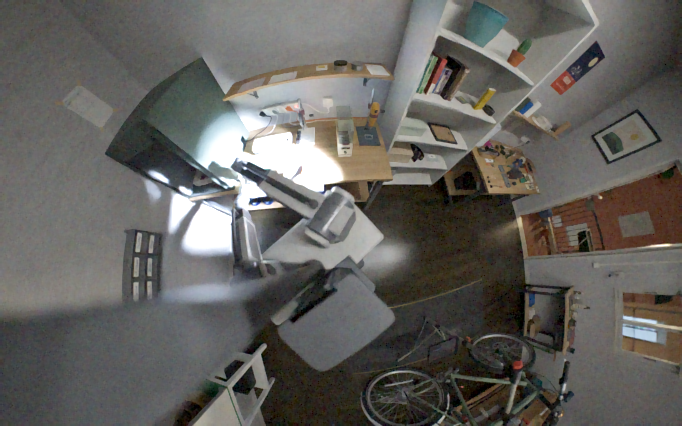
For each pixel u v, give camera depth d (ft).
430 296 4.482
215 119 1.984
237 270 1.339
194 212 3.201
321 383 3.558
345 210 1.409
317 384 3.538
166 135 1.067
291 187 1.577
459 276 4.629
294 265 1.832
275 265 1.593
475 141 2.785
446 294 4.458
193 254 3.003
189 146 1.513
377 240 1.915
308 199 1.389
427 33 0.927
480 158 3.211
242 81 1.936
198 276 3.026
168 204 2.286
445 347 2.335
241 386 2.348
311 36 1.444
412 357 3.799
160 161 1.844
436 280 4.647
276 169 3.026
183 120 1.283
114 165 0.930
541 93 1.261
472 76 1.737
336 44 1.625
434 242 5.033
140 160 1.364
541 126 1.731
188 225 2.941
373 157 3.085
